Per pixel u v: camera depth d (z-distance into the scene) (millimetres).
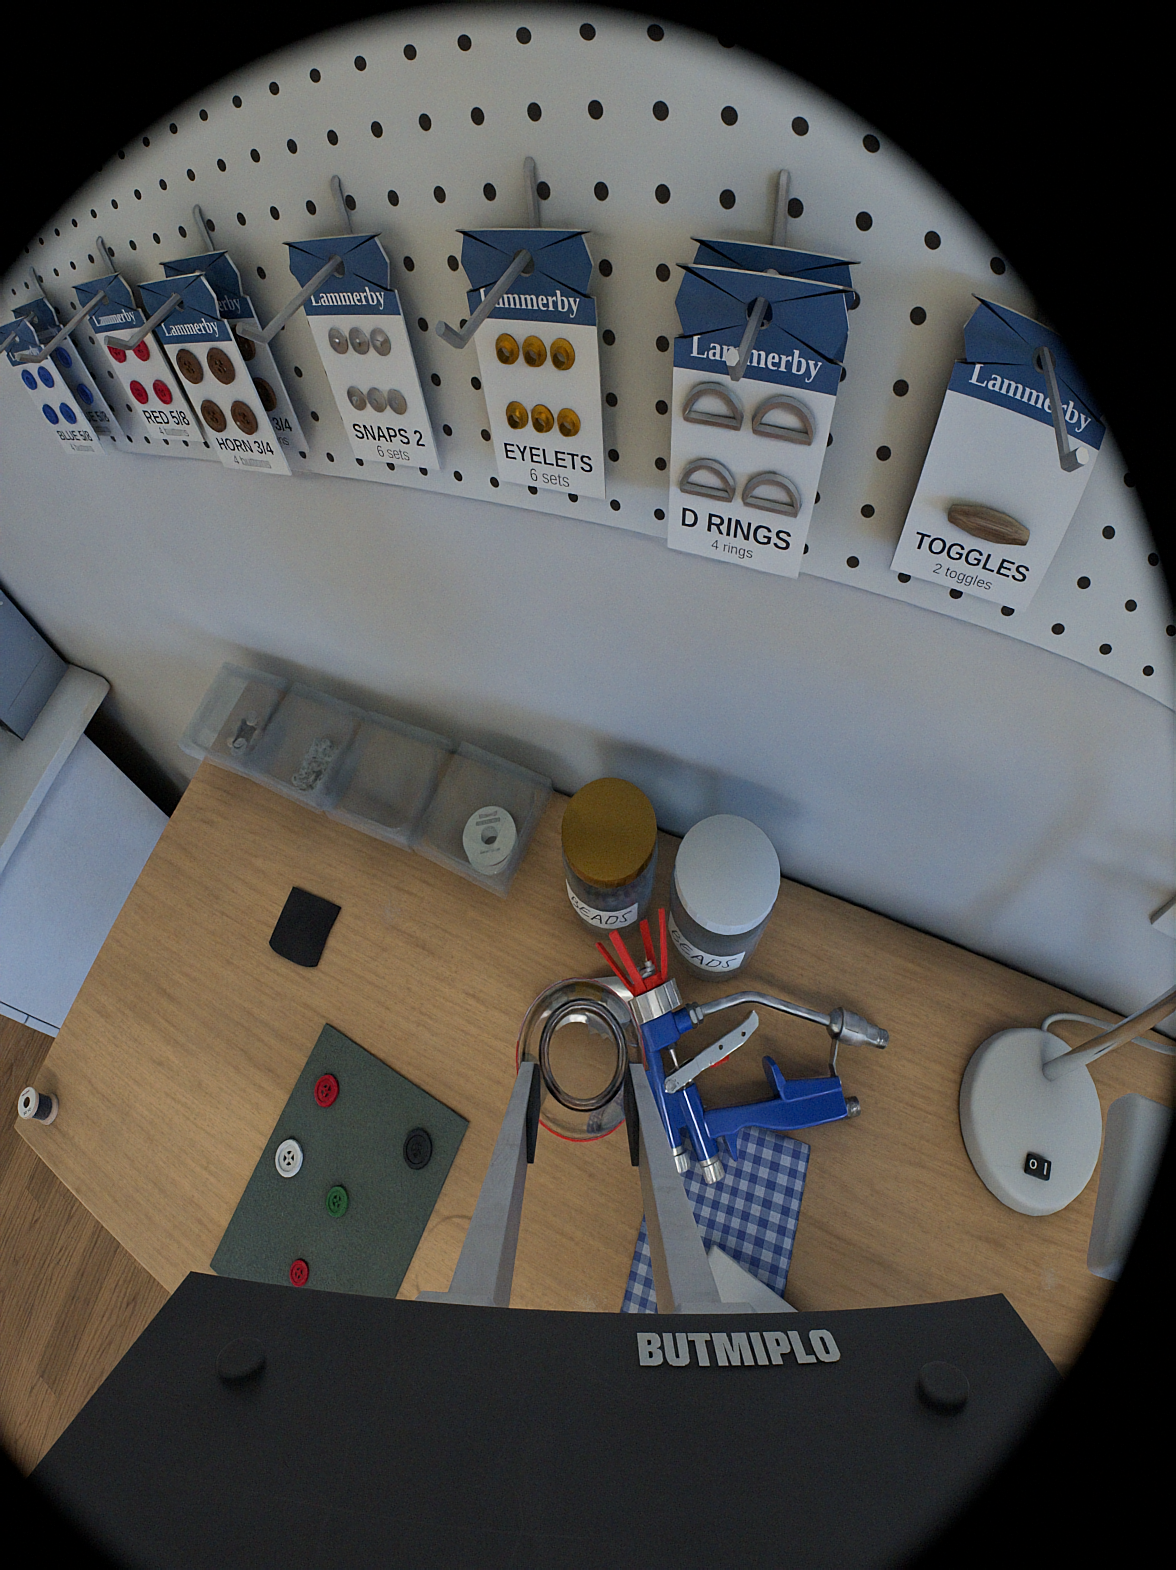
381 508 453
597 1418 64
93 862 1229
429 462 339
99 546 710
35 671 1084
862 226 183
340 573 539
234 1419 63
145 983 651
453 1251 501
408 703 661
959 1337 67
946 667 331
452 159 226
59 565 813
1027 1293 405
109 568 746
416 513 441
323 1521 53
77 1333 1375
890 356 212
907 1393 61
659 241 220
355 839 670
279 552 555
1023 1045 454
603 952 524
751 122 174
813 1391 64
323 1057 581
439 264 265
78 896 1214
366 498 451
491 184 229
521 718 581
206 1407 64
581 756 583
